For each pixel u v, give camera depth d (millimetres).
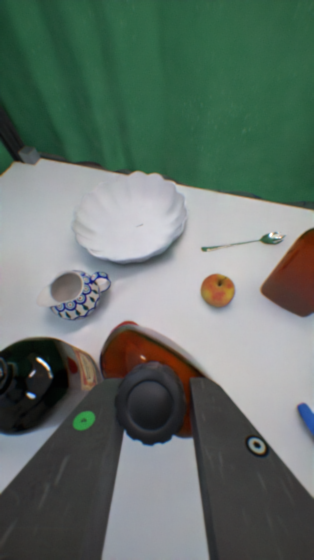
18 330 433
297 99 361
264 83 362
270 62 339
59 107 544
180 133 479
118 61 409
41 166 679
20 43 448
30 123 632
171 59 384
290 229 481
